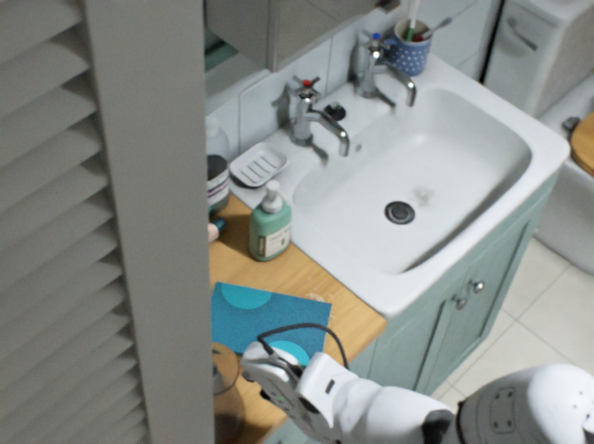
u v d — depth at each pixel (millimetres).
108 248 488
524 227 1945
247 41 1352
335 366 1138
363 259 1749
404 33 1892
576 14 2120
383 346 1633
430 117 1927
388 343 1643
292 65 1677
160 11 401
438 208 1846
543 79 2272
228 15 1351
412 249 1774
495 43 2310
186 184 503
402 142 1929
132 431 663
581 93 2526
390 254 1764
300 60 1688
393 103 1838
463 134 1904
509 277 2110
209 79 1505
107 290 521
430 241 1788
